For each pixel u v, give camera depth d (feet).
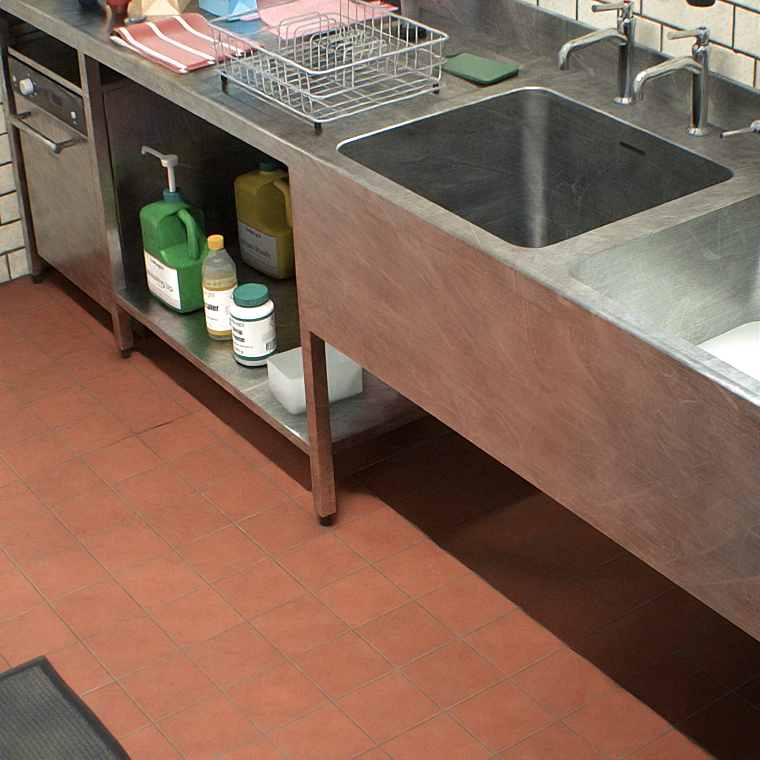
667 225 8.658
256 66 10.856
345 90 9.926
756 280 9.262
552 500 11.606
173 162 12.441
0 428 12.757
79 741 9.648
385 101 10.416
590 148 10.282
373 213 9.279
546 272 8.244
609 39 9.861
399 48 11.281
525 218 10.937
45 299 14.595
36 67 13.153
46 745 9.624
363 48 11.057
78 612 10.745
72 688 10.092
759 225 9.091
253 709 9.873
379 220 9.287
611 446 8.163
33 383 13.331
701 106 9.600
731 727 9.517
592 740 9.499
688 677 9.924
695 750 9.371
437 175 10.357
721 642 10.188
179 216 12.595
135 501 11.823
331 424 11.377
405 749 9.518
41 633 10.568
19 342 13.936
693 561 7.908
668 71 9.320
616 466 8.185
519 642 10.300
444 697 9.893
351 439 11.261
